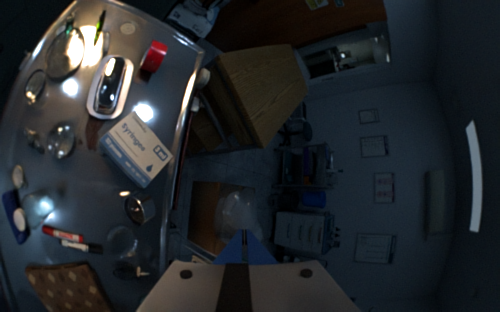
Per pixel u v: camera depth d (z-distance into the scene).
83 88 0.266
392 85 2.061
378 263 1.722
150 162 0.351
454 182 1.186
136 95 0.392
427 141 1.605
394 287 1.421
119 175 0.354
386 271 1.607
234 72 0.699
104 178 0.321
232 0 1.192
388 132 2.053
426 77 1.543
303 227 2.202
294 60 1.315
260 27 1.540
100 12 0.233
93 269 0.247
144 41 0.391
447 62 0.810
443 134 1.406
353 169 2.330
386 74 1.905
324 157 2.221
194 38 1.272
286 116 1.067
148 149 0.349
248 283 0.058
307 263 0.076
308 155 2.402
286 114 1.070
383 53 3.820
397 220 1.732
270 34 1.634
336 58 4.766
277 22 1.450
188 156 1.328
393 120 2.017
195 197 1.490
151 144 0.355
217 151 1.079
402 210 1.717
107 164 0.330
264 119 0.860
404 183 1.777
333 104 2.749
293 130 3.196
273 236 2.474
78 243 0.230
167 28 0.441
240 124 0.870
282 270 0.072
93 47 0.262
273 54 1.012
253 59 0.823
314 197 2.289
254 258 0.114
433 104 1.539
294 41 1.703
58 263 0.160
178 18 0.993
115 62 0.300
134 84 0.384
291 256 2.430
